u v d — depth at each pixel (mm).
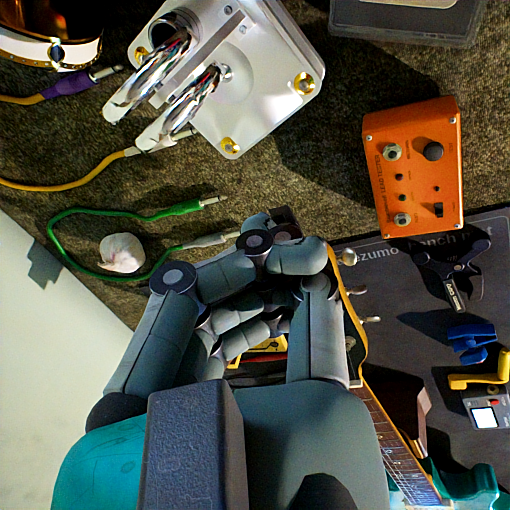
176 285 128
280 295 153
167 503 63
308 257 137
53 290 545
